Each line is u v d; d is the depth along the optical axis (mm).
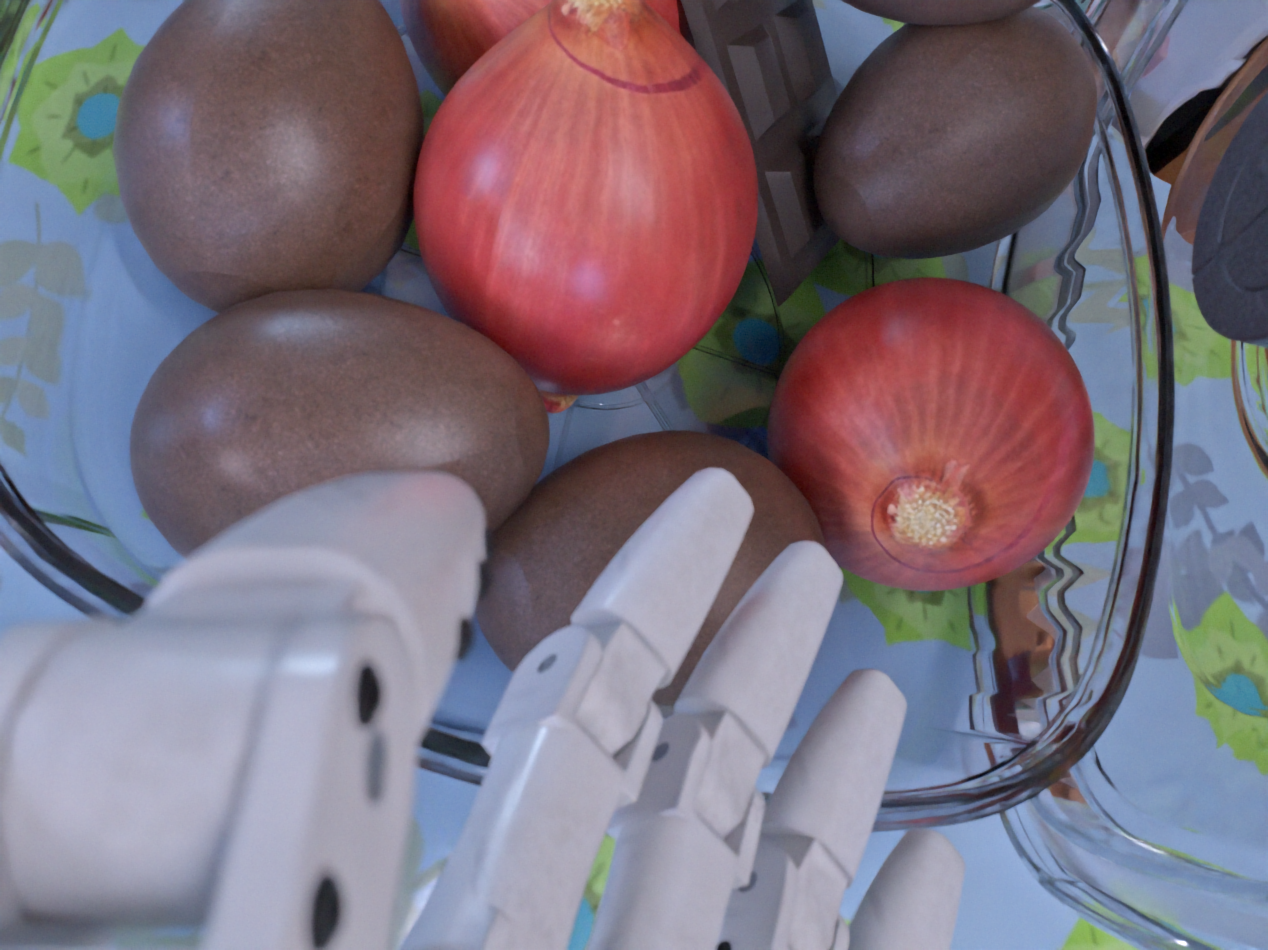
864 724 142
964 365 198
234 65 181
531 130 176
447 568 55
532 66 179
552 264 181
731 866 116
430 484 64
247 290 193
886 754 143
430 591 51
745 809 124
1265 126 183
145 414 177
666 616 121
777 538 189
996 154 232
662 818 115
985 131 230
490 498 178
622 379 207
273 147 181
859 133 238
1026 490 196
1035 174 238
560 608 175
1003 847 250
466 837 98
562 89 176
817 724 144
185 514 172
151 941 190
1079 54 242
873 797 138
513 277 183
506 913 89
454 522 60
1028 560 217
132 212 192
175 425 170
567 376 203
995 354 199
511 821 97
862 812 136
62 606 205
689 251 186
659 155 178
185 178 182
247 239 186
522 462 180
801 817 131
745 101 240
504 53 185
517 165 177
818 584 144
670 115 180
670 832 113
